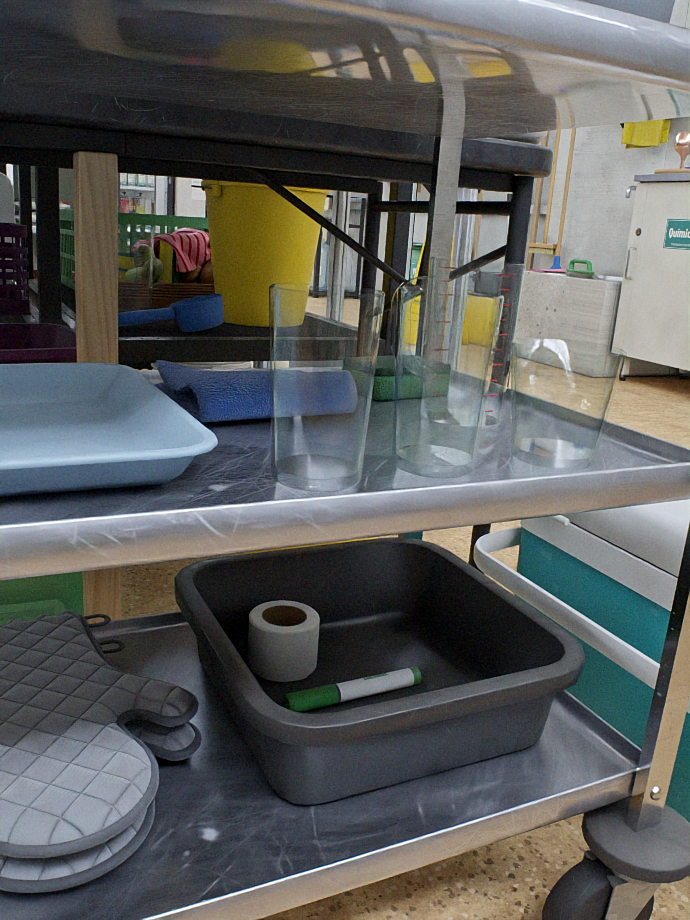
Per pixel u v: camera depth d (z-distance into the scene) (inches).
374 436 24.79
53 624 28.32
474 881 29.54
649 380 146.08
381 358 31.74
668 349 131.24
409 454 23.05
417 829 22.75
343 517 17.61
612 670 33.19
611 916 25.11
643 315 135.58
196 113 30.35
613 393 130.51
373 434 25.02
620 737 26.83
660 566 30.40
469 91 21.54
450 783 24.79
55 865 19.38
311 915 27.59
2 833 18.92
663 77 18.07
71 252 80.69
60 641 27.24
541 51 16.56
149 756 22.34
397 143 34.18
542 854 31.07
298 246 59.91
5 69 22.45
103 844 20.13
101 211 30.86
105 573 35.14
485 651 30.40
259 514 16.69
